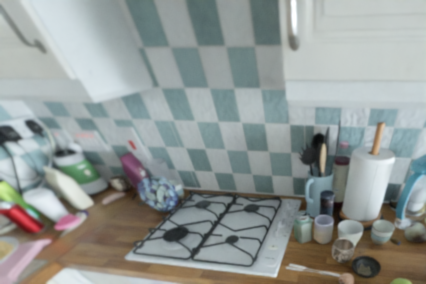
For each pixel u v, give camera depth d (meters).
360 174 0.701
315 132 0.816
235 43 0.664
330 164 0.899
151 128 0.904
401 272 0.694
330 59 0.449
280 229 0.828
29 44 0.490
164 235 0.785
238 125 0.841
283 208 0.930
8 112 0.871
